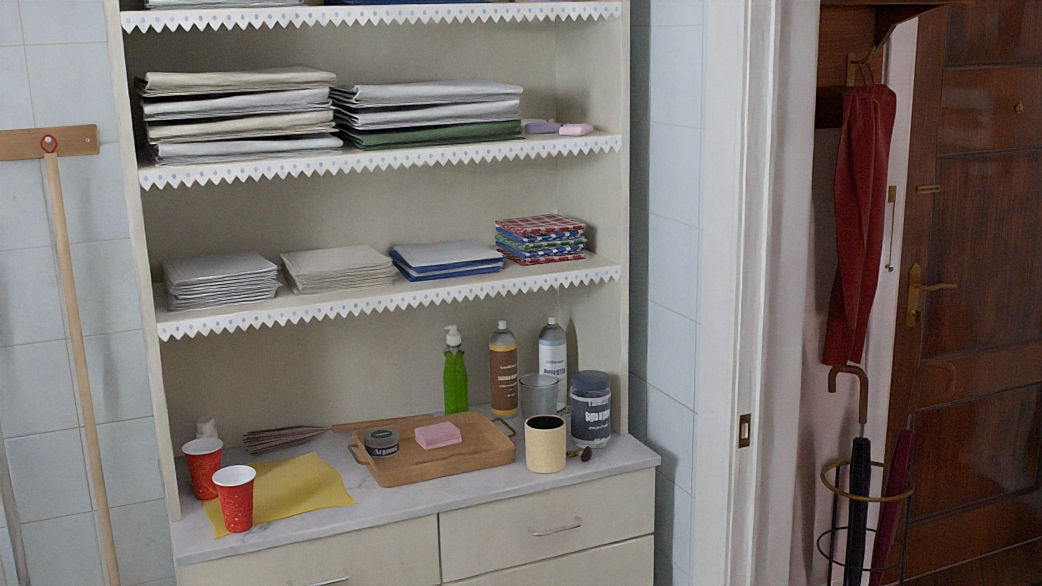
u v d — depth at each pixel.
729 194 1.886
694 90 1.970
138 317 2.110
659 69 2.081
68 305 1.986
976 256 3.045
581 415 2.167
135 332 2.115
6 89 1.909
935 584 3.242
